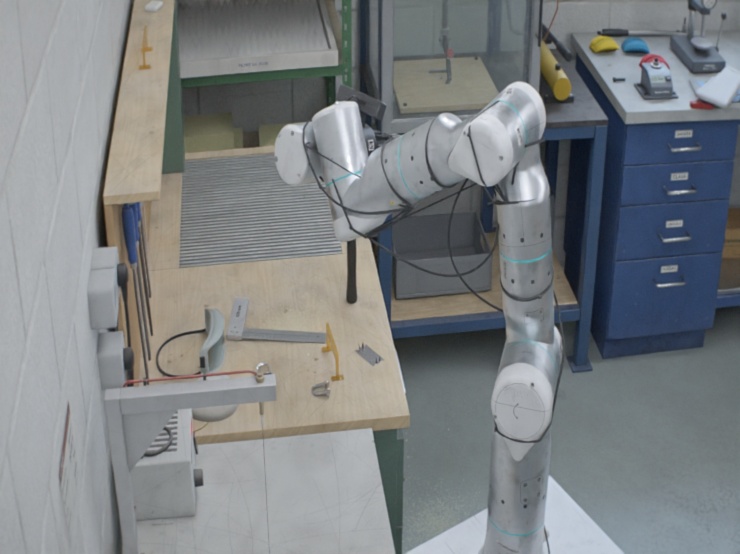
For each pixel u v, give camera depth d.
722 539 3.658
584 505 3.806
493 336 4.592
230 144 4.003
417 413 4.201
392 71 3.785
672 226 4.214
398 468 2.685
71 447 1.827
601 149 4.048
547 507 2.437
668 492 3.850
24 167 1.535
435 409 4.220
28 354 1.501
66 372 1.832
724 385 4.330
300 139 2.218
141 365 2.755
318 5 4.228
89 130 2.281
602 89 4.204
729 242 4.568
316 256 3.163
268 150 3.679
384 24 3.710
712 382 4.346
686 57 4.284
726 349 4.521
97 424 2.183
